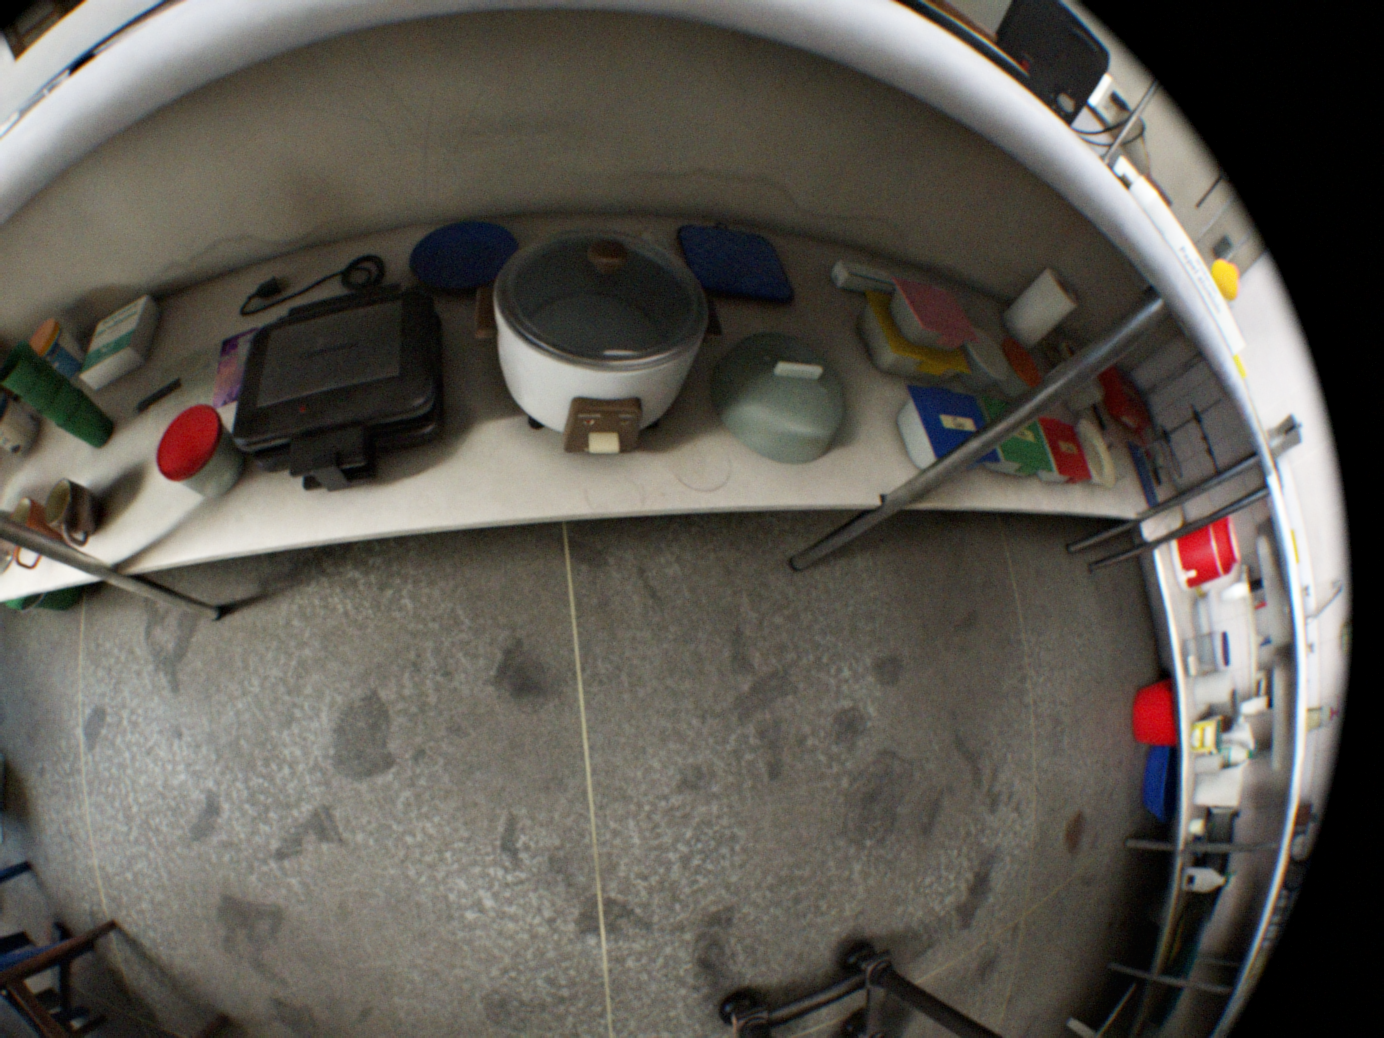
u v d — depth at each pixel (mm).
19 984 335
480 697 878
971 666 918
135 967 699
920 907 802
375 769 845
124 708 836
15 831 730
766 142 547
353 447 527
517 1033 743
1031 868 810
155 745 826
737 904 811
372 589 910
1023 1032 673
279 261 699
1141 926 702
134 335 603
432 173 611
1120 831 816
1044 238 524
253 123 410
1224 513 375
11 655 835
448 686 880
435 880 807
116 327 605
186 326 668
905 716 891
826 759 871
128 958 702
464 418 630
